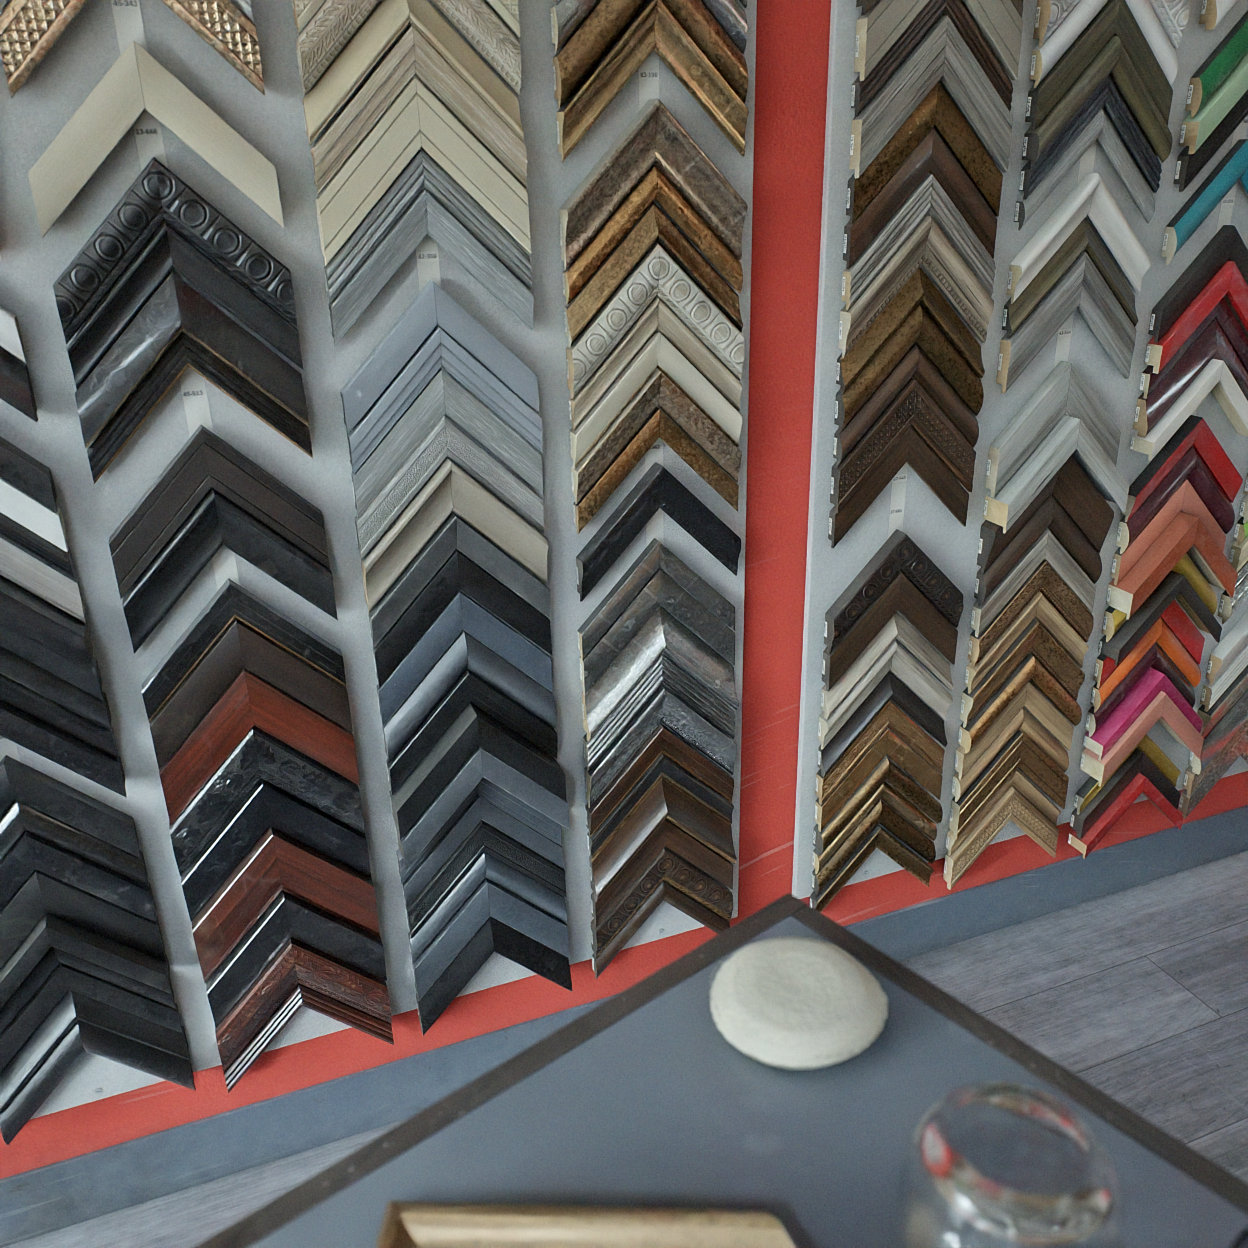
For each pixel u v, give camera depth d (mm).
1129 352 1549
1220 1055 1668
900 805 1703
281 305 1115
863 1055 565
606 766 1463
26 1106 1325
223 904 1316
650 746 1482
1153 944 1902
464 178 1135
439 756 1342
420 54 1081
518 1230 449
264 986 1384
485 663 1342
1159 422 1612
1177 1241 465
